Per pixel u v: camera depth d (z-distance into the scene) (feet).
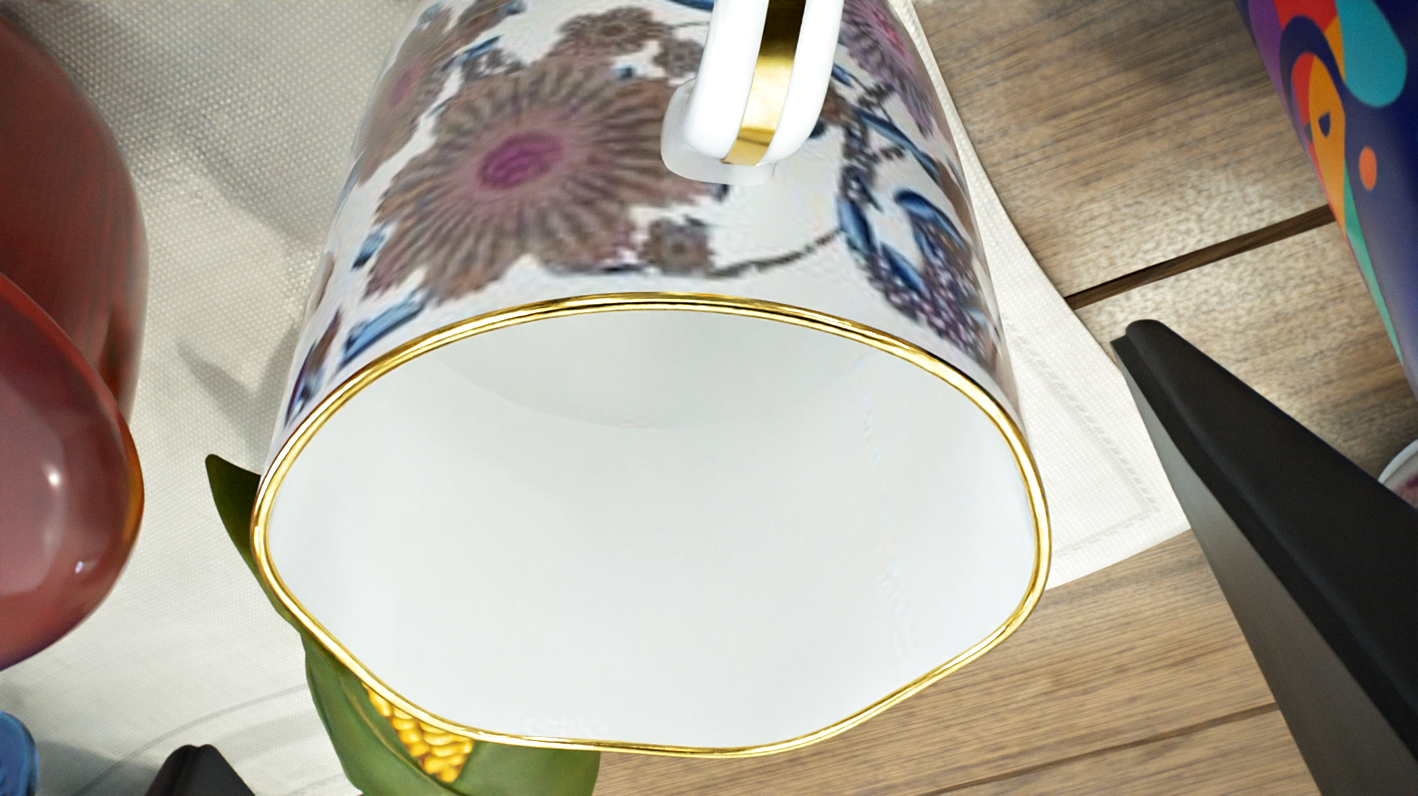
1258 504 0.211
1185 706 1.270
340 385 0.461
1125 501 1.043
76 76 0.773
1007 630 0.560
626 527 0.707
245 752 1.319
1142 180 0.831
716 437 0.740
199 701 1.254
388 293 0.472
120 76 0.773
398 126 0.550
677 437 0.744
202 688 1.238
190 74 0.773
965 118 0.799
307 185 0.830
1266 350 0.935
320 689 0.917
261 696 1.246
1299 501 0.207
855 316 0.443
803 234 0.463
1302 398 0.970
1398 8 0.513
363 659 0.585
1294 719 0.248
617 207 0.460
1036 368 0.940
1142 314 0.911
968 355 0.466
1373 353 0.938
